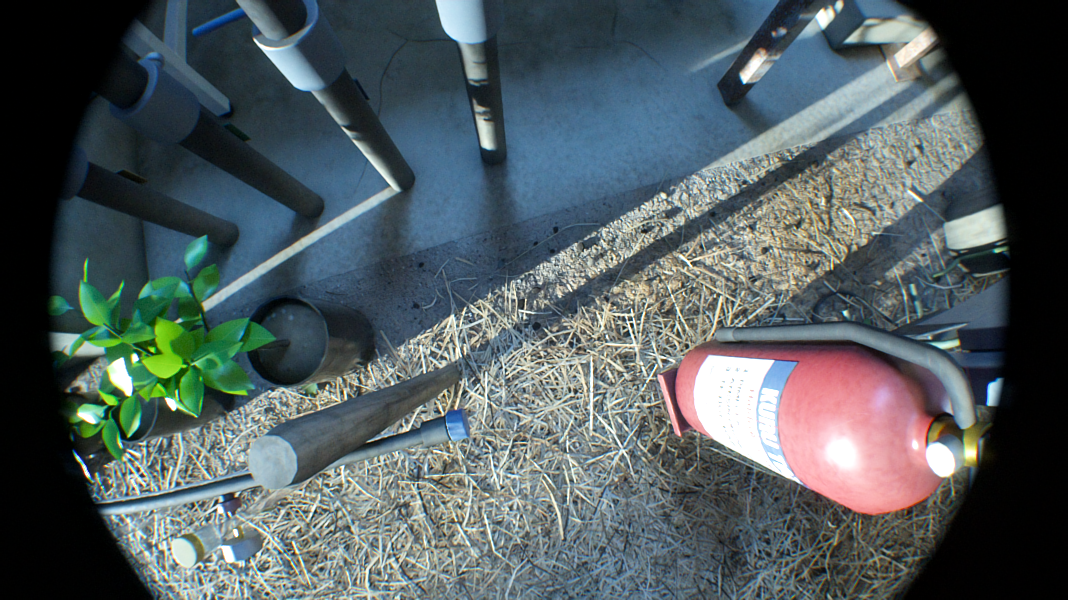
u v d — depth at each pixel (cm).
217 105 90.5
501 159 94.0
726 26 100.4
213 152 58.4
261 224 93.3
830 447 31.1
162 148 95.2
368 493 86.8
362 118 64.4
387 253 93.0
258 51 98.2
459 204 94.4
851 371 31.8
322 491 86.4
